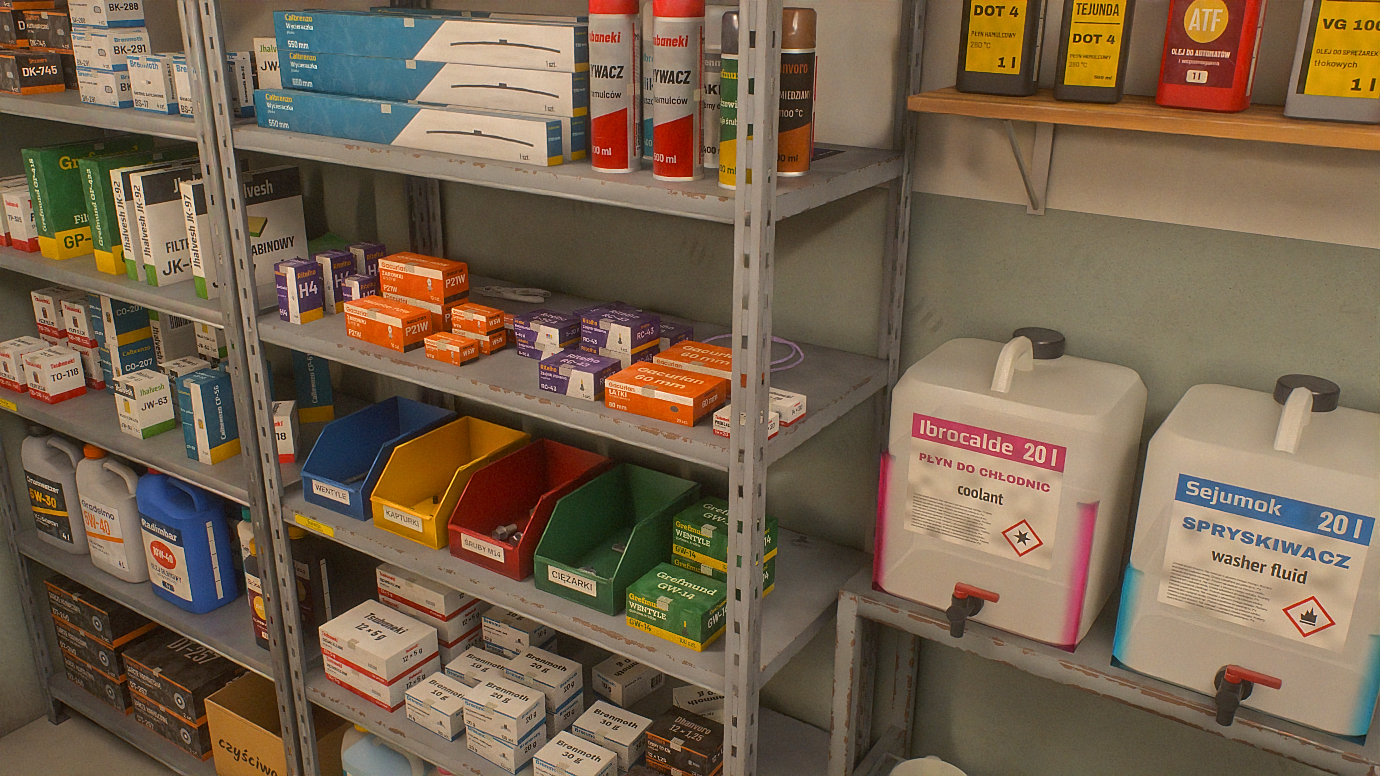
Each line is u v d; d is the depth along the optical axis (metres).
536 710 1.976
